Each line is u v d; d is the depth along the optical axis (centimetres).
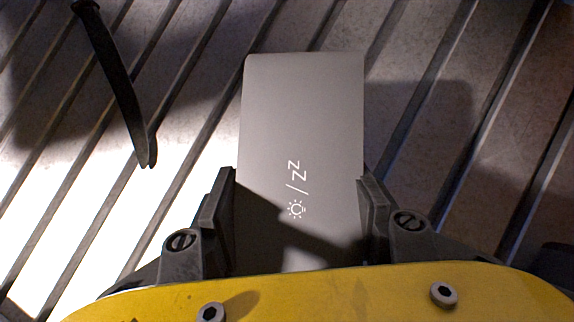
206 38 22.3
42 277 20.5
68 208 21.1
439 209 18.1
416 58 18.7
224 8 22.5
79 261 21.3
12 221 21.7
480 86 17.8
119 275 19.7
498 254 17.2
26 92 23.7
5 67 24.2
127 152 21.0
